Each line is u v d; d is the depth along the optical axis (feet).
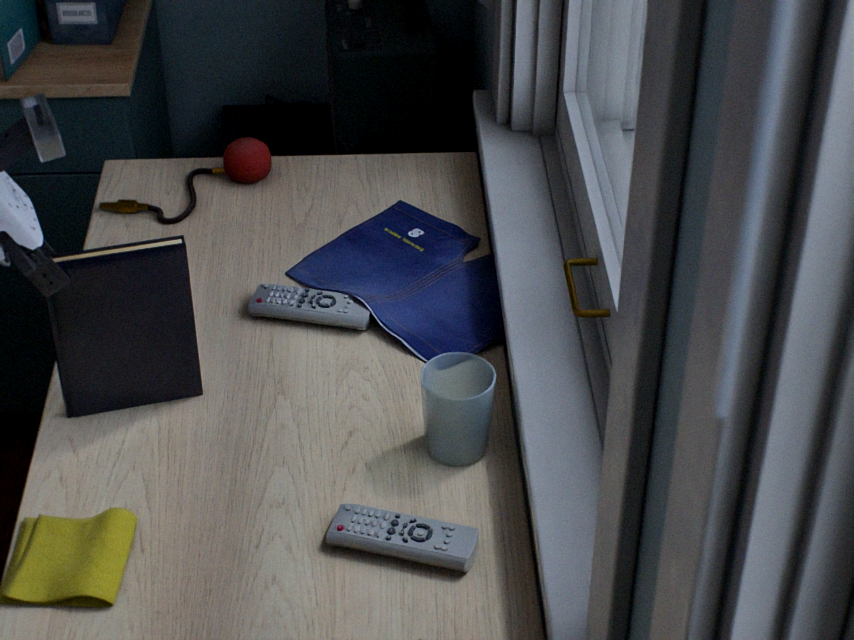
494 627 4.755
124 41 7.861
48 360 8.546
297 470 5.332
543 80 6.650
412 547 4.932
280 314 5.987
